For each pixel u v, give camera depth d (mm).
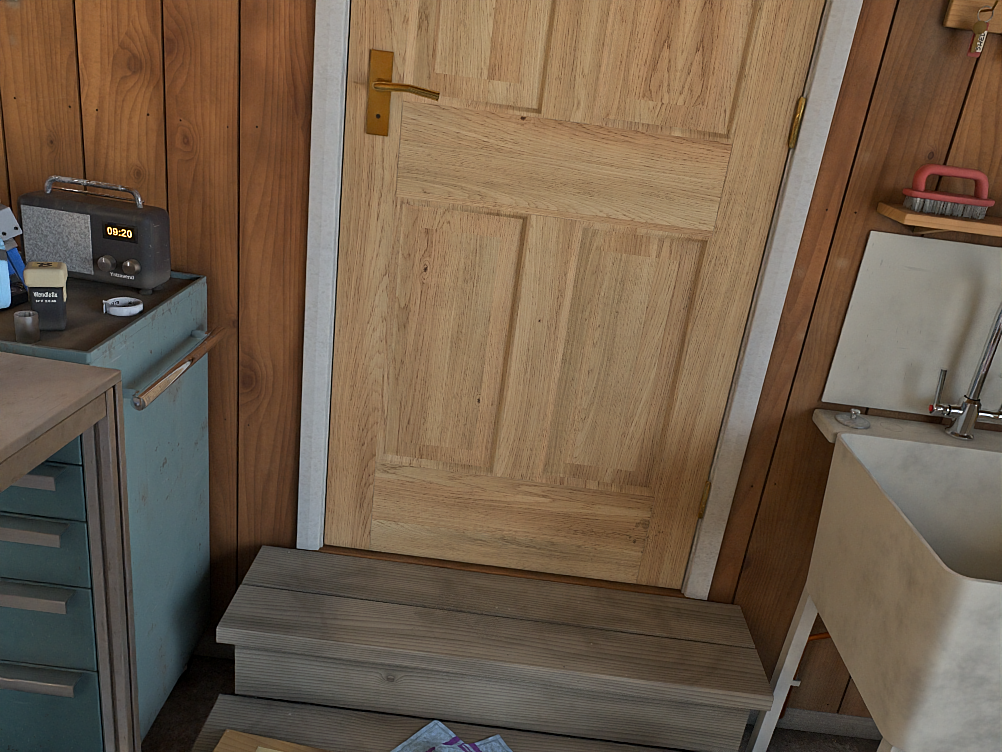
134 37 1484
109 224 1438
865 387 1670
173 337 1491
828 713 1989
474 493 1804
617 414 1726
